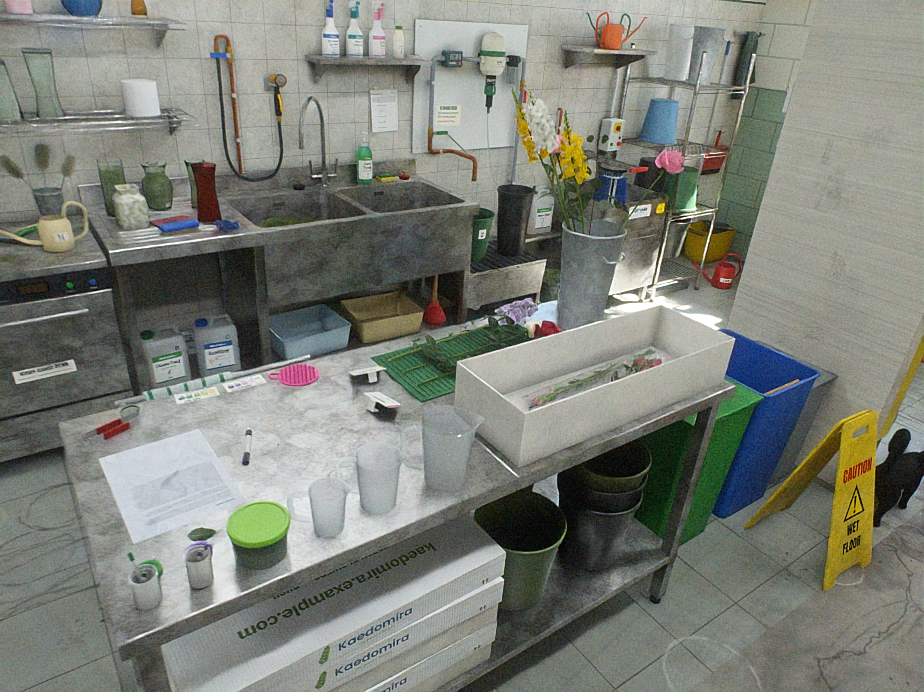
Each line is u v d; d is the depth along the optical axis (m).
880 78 2.400
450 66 3.526
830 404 2.829
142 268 3.129
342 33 3.208
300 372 1.761
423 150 3.729
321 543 1.224
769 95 5.054
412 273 3.260
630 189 4.509
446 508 1.333
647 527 2.428
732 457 2.396
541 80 4.014
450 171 3.909
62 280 2.395
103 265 2.448
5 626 2.021
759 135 5.189
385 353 1.885
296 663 1.314
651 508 2.383
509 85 3.880
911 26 2.287
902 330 2.528
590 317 2.043
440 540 1.629
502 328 2.074
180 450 1.440
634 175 4.862
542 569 1.829
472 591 1.588
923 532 2.666
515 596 1.867
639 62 4.418
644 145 4.407
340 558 1.214
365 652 1.432
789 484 2.461
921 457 2.694
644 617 2.203
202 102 2.977
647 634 2.143
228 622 1.380
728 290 4.933
